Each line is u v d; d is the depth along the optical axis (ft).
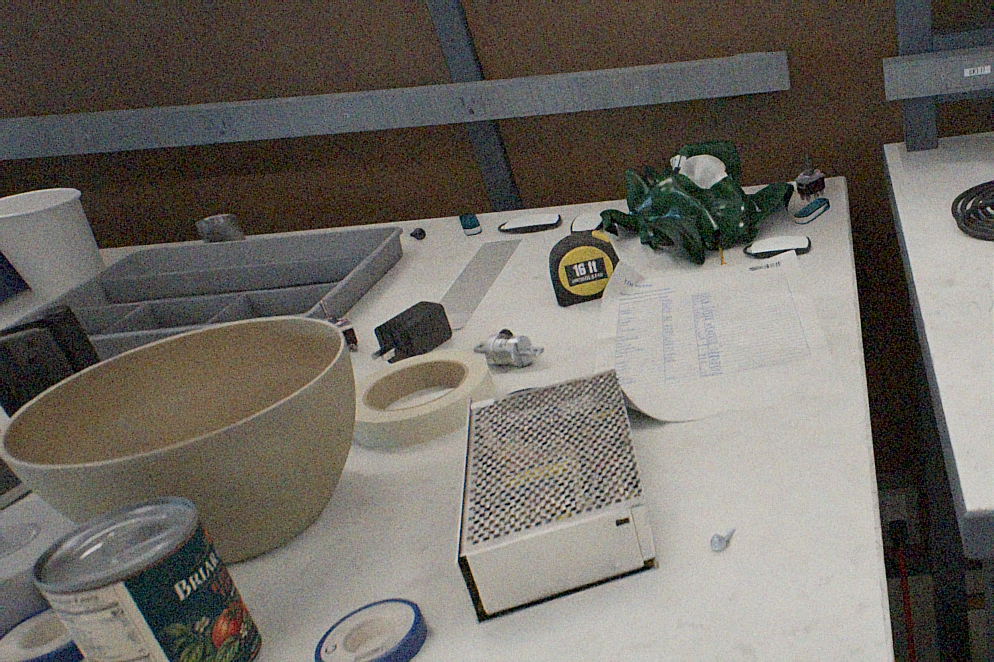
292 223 4.431
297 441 2.059
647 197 3.488
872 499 2.126
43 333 2.836
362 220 4.431
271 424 1.997
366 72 4.129
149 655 1.748
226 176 4.327
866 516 2.076
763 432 2.410
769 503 2.153
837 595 1.876
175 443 2.363
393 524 2.251
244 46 4.077
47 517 2.224
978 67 3.597
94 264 3.699
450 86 3.992
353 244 3.781
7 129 4.005
